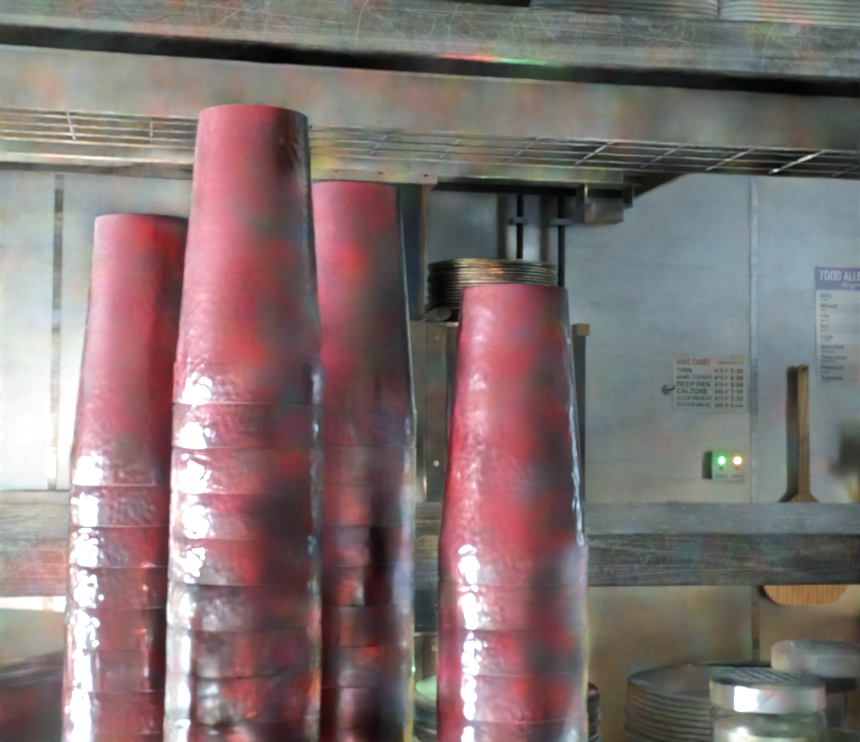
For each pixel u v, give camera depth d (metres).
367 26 1.161
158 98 1.275
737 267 5.034
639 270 4.959
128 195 4.612
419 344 3.497
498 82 1.341
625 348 4.935
